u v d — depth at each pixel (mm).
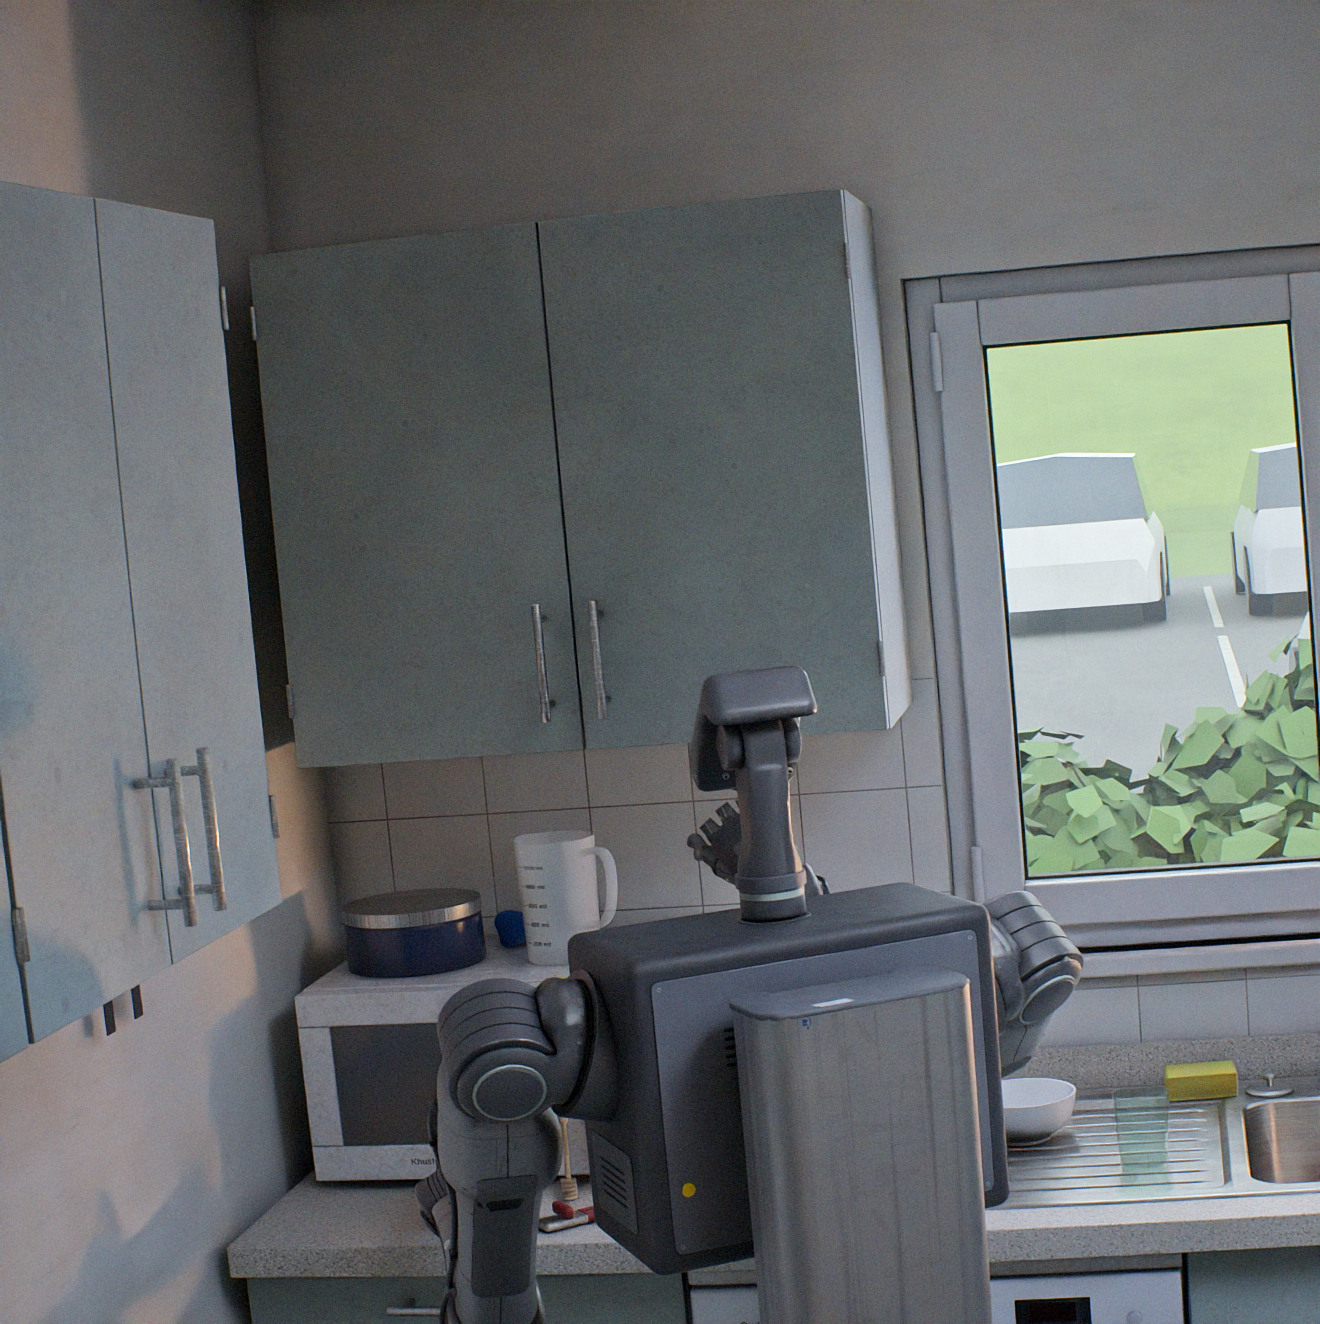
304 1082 3277
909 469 3441
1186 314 3366
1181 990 3442
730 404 3142
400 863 3626
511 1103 2248
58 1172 2664
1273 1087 3331
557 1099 2261
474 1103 2243
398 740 3263
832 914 2333
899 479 3445
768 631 3161
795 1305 2143
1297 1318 2874
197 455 2403
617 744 3211
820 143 3419
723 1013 2225
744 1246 2244
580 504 3189
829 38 3402
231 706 2446
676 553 3173
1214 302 3358
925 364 3458
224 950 3201
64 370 2111
